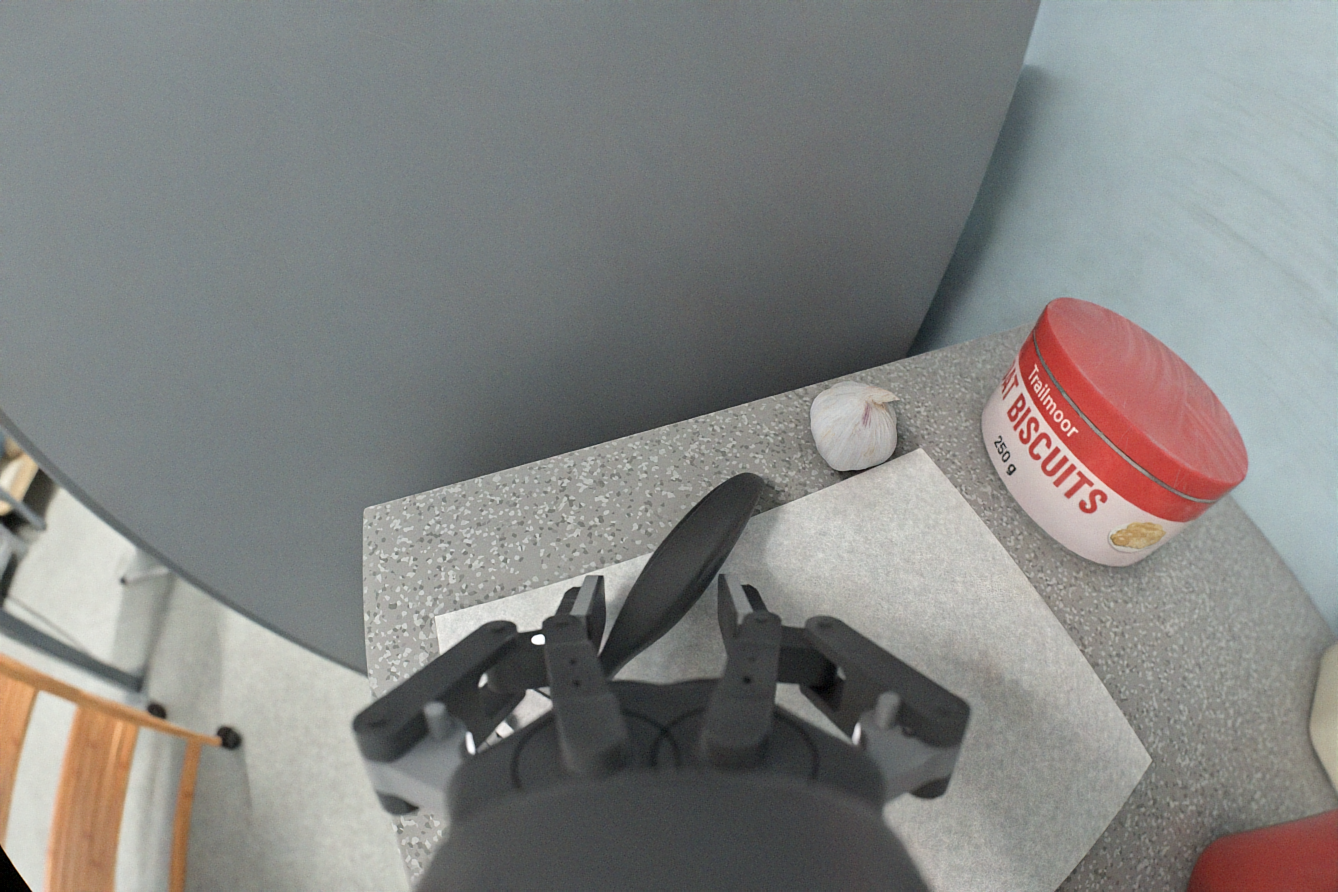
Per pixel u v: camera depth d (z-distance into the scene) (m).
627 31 0.154
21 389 0.085
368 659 0.143
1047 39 0.284
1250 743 0.104
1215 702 0.128
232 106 0.099
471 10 0.123
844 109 0.221
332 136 0.130
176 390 0.152
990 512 0.222
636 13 0.149
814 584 0.185
